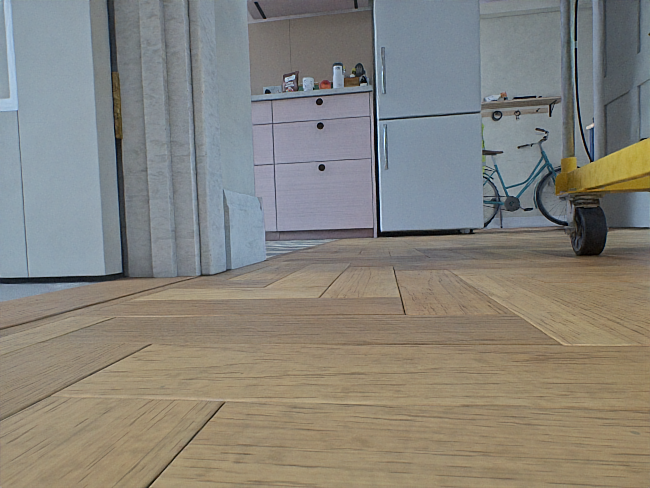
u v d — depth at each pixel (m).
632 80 2.382
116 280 0.537
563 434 0.112
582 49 4.929
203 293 0.402
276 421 0.125
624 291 0.329
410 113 2.385
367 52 3.012
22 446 0.116
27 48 0.528
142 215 0.567
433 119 2.368
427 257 0.757
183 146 0.554
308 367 0.174
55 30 0.523
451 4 2.325
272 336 0.228
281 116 2.501
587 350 0.183
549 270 0.488
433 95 2.362
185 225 0.558
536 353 0.181
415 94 2.376
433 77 2.357
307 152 2.489
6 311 0.330
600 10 2.723
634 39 2.351
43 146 0.532
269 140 2.519
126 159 0.566
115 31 0.560
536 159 5.059
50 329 0.265
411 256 0.799
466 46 2.324
